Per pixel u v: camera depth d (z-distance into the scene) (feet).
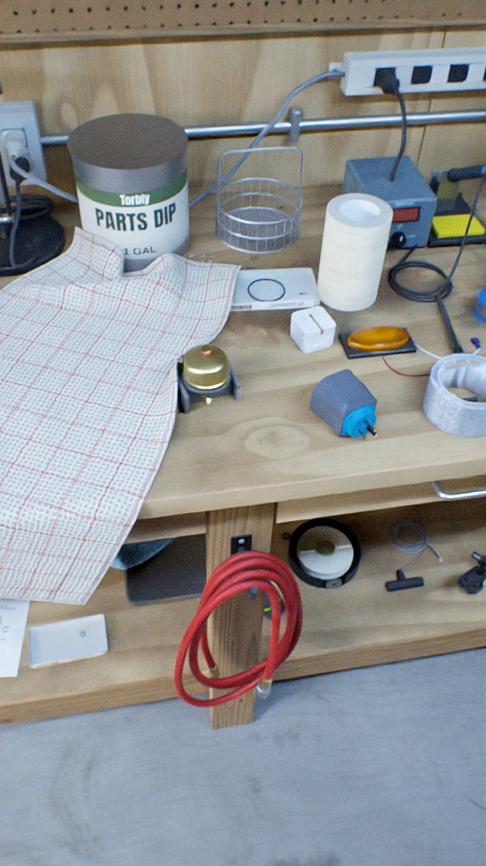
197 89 3.741
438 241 3.802
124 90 3.680
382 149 4.179
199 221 3.979
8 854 4.479
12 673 4.520
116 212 3.391
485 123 4.171
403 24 3.602
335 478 2.794
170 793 4.740
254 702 4.774
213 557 3.364
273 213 4.032
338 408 2.827
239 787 4.775
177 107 3.792
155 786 4.767
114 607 4.845
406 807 4.715
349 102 3.936
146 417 2.959
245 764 4.874
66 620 4.773
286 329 3.374
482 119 4.086
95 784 4.766
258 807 4.695
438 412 2.924
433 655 5.431
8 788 4.737
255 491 2.764
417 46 3.776
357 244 3.196
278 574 3.298
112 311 3.413
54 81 3.588
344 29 3.649
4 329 3.310
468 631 4.853
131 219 3.415
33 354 3.201
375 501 3.258
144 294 3.407
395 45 3.752
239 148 4.021
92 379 3.102
